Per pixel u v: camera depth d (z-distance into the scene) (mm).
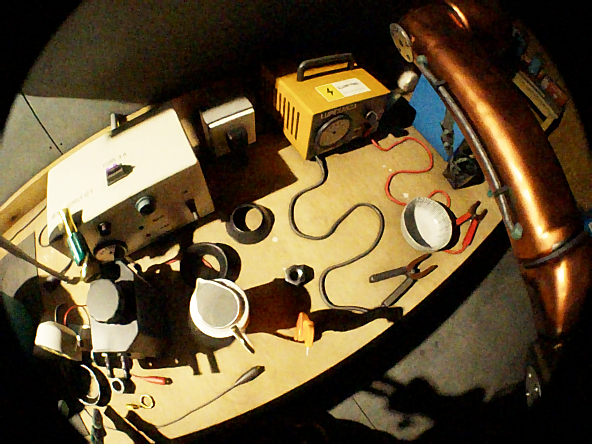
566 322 97
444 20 172
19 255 240
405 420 1014
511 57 1238
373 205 507
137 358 330
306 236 463
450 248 477
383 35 674
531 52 1137
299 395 1080
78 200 305
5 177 337
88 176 324
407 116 619
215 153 494
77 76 334
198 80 535
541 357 103
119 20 303
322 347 388
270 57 584
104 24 289
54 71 285
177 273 423
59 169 327
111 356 254
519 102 141
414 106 581
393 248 470
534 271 133
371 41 680
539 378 96
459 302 1320
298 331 338
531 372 115
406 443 944
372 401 1072
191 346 372
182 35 414
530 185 135
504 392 1033
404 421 1011
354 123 501
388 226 489
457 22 168
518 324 1246
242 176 516
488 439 880
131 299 283
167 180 339
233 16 435
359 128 526
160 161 341
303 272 424
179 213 414
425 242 473
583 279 92
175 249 441
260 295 419
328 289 431
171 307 394
